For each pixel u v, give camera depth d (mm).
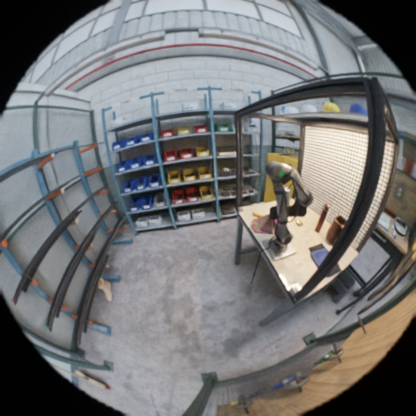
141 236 1952
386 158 234
